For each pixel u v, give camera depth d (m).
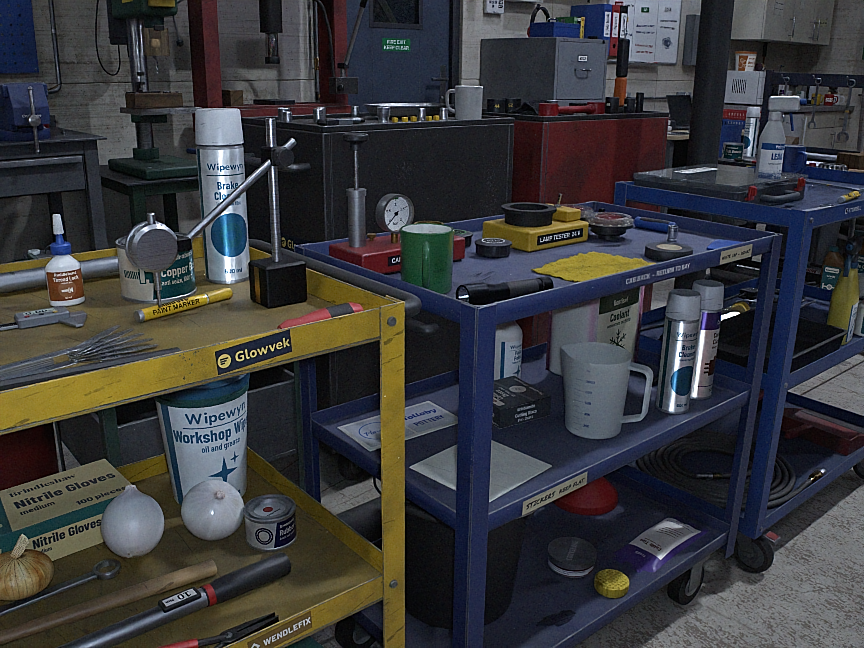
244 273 1.122
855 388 2.956
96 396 0.703
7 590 0.948
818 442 2.210
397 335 0.912
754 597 1.768
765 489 1.732
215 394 1.135
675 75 6.074
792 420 2.266
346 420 1.499
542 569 1.604
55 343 0.866
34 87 2.644
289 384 1.939
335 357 2.020
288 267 0.999
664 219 1.693
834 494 2.205
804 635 1.643
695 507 1.881
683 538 1.688
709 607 1.736
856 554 1.924
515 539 1.401
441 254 1.146
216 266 1.104
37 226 3.400
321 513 1.160
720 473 1.985
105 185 3.233
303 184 1.946
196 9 3.335
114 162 3.277
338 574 1.054
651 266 1.243
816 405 2.428
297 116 2.246
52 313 0.928
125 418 2.158
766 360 1.722
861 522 2.064
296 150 1.941
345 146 1.884
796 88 7.229
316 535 1.143
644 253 1.455
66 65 3.311
